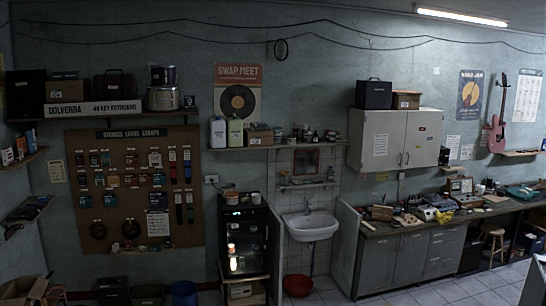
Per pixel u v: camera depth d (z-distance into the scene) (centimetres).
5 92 226.8
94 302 298.9
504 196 373.4
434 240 320.4
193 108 266.5
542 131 409.2
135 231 296.6
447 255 331.6
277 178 321.3
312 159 324.5
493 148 371.2
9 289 189.9
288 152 317.9
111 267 300.7
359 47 312.2
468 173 386.7
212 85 286.7
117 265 301.8
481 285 329.2
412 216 317.2
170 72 253.4
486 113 373.1
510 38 358.3
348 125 326.1
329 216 326.8
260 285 328.2
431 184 374.0
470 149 378.4
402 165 318.5
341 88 317.3
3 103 223.7
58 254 284.5
